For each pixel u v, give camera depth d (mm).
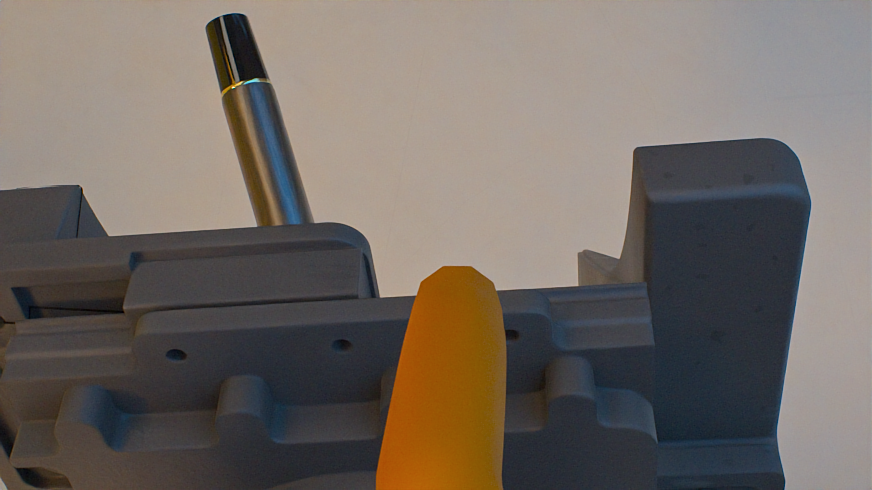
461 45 467
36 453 155
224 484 159
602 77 449
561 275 416
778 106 431
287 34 483
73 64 495
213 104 474
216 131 468
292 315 146
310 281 151
